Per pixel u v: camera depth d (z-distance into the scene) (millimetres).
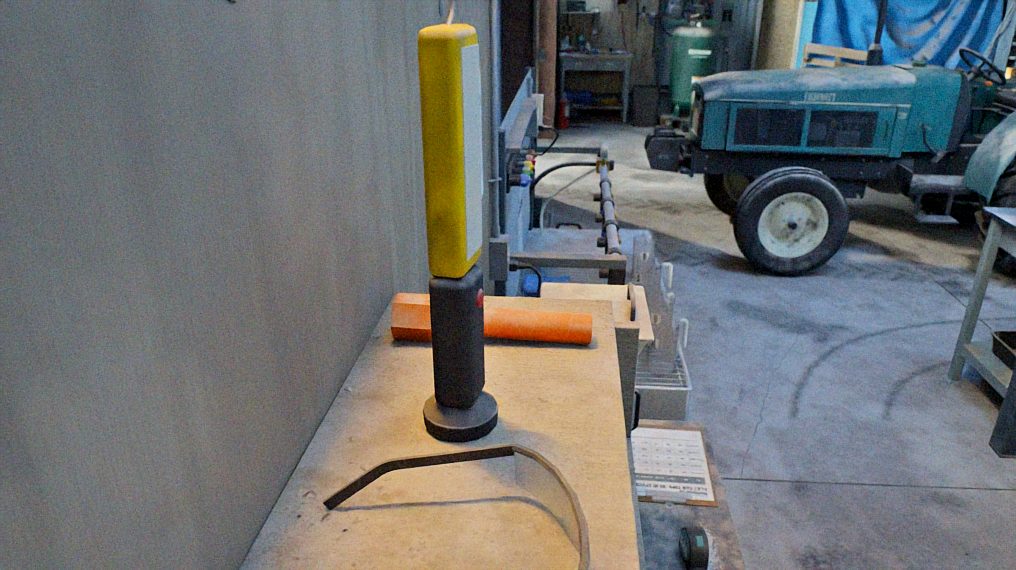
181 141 344
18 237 242
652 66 9830
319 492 481
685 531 1481
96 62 279
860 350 3814
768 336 3964
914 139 4663
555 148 3154
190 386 361
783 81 4618
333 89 563
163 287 333
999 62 9310
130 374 309
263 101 436
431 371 630
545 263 1924
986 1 9090
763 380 3531
